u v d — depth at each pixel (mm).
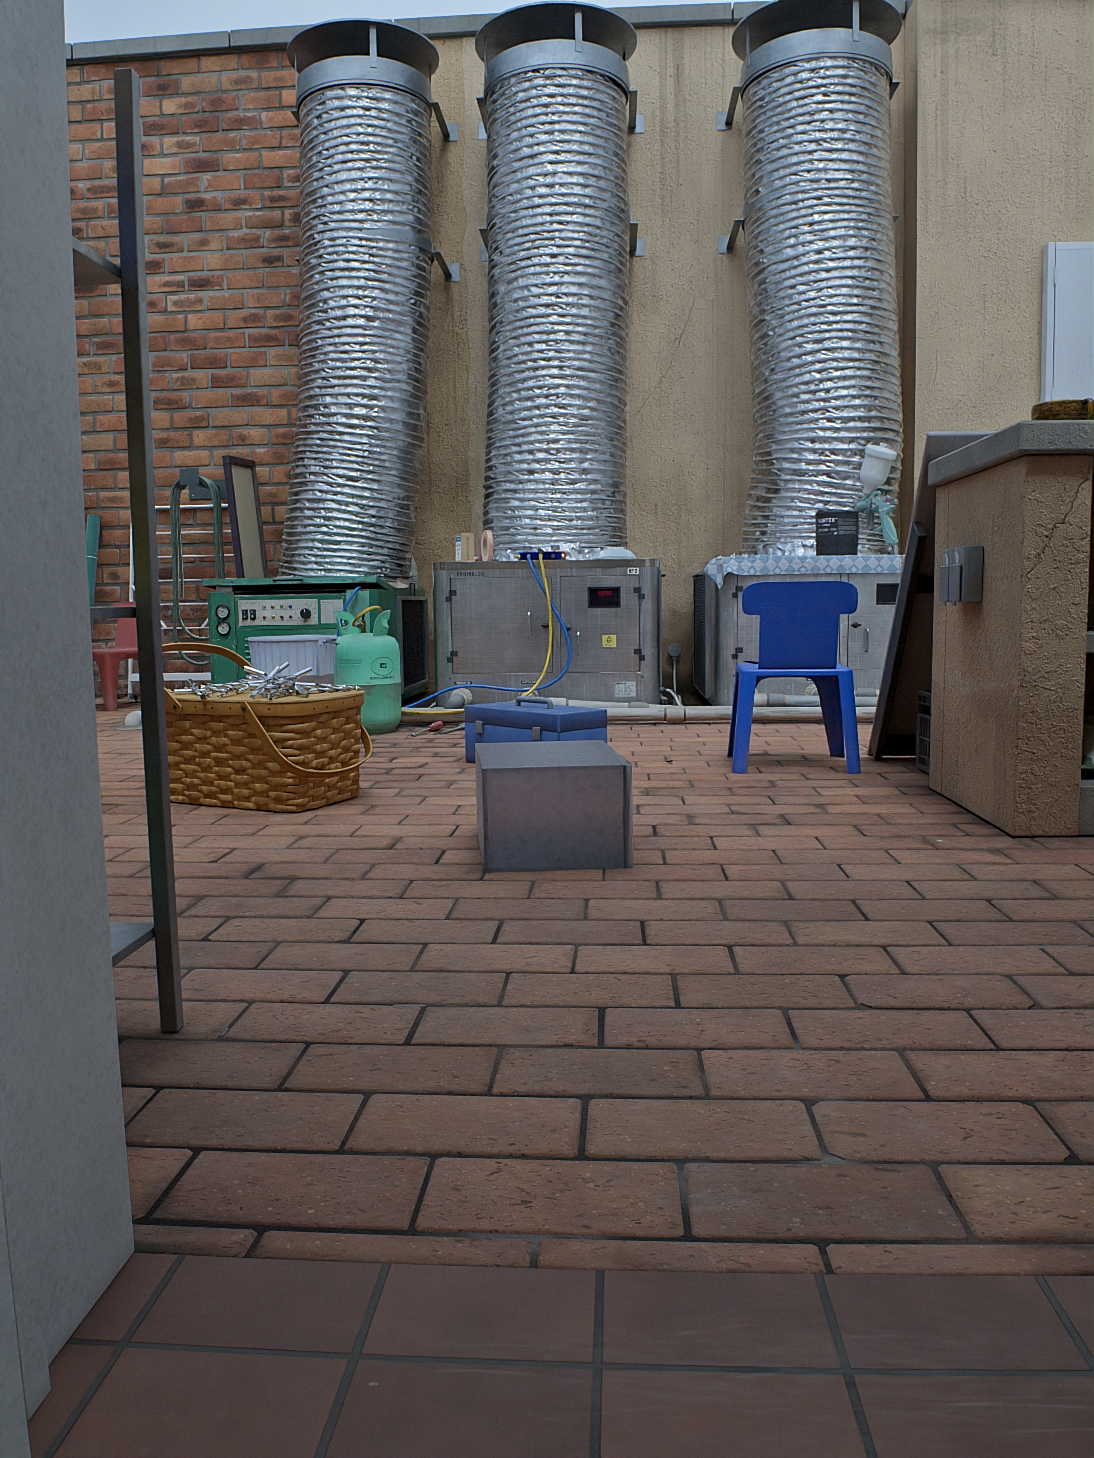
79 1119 712
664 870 1930
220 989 1351
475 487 5814
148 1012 1274
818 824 2314
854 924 1585
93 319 5860
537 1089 1059
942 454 2632
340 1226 827
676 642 5843
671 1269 765
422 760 3362
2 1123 600
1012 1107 999
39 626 669
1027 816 2139
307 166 5113
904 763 3155
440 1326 706
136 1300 733
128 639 5514
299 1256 786
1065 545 2073
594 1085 1067
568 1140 956
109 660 5188
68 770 705
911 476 5457
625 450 5187
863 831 2231
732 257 5588
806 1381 647
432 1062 1127
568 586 4528
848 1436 601
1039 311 5269
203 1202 860
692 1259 776
